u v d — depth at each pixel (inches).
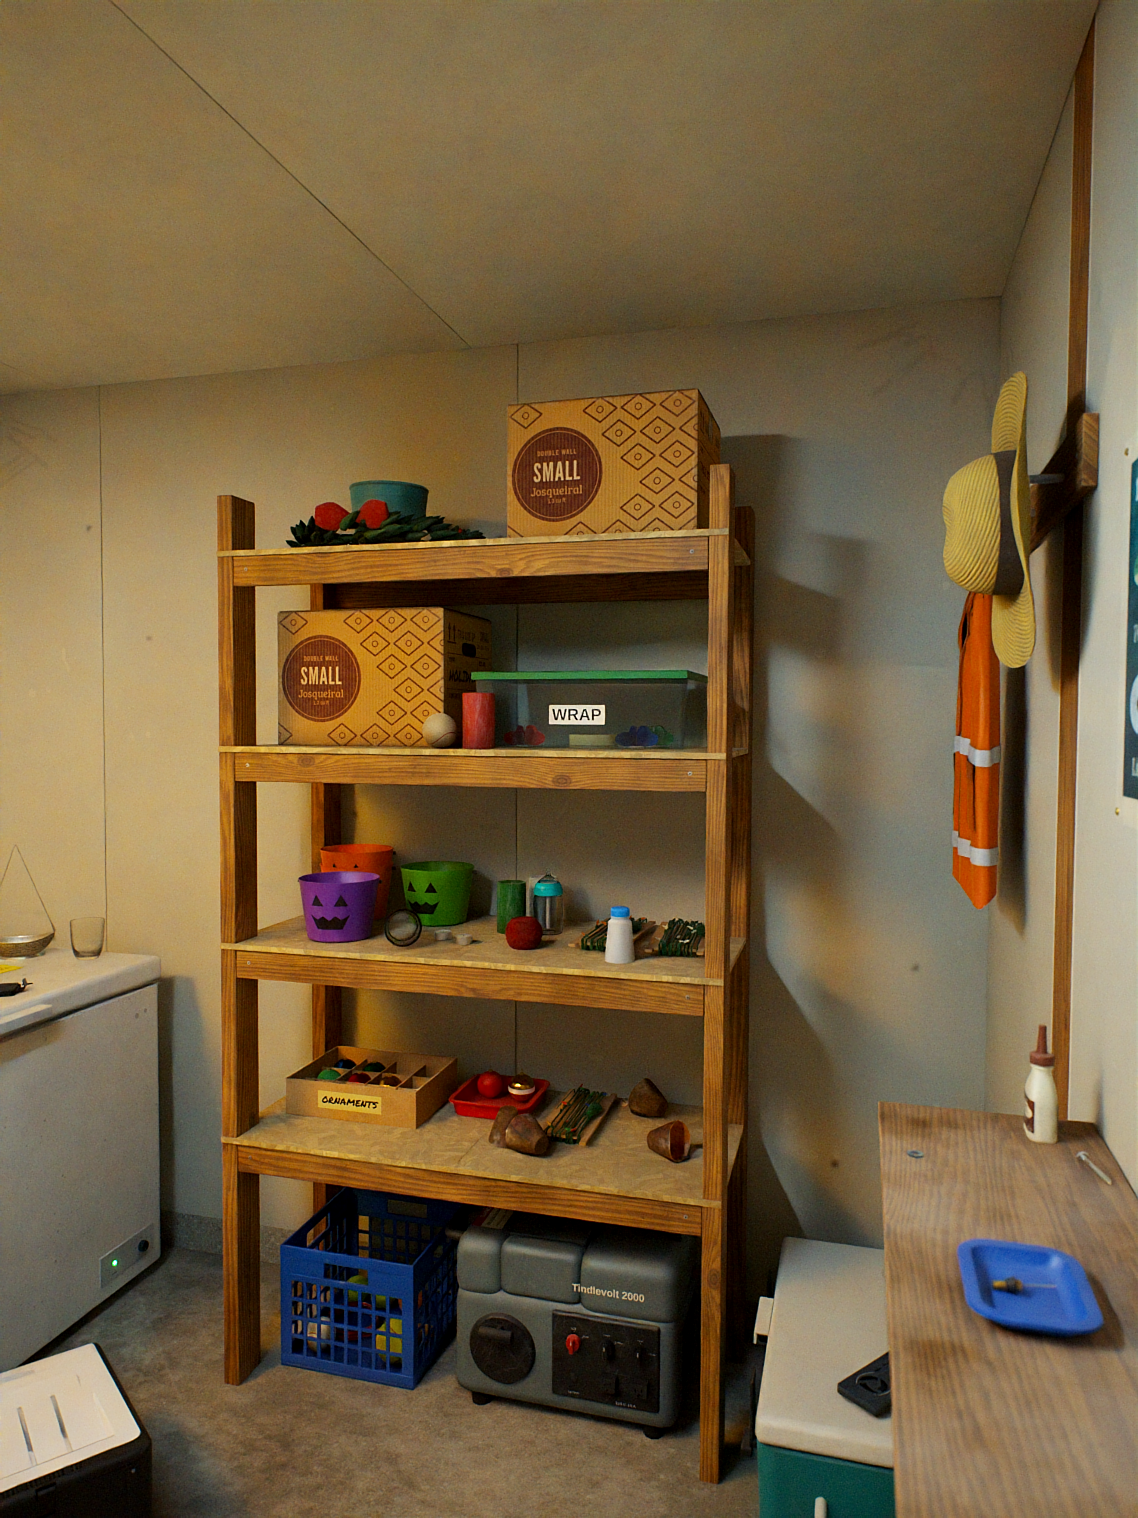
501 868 101.77
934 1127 48.14
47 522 114.86
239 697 88.46
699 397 81.36
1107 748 47.60
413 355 102.29
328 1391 89.44
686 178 68.89
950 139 64.12
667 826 97.10
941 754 90.26
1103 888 47.93
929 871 90.89
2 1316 88.57
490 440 100.44
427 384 102.01
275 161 67.05
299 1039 108.62
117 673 113.09
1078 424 51.49
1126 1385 29.46
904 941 91.68
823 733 92.92
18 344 100.18
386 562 83.38
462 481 101.39
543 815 100.39
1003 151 65.44
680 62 56.75
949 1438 27.25
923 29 53.95
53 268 83.19
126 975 102.72
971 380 88.48
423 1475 79.56
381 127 63.13
